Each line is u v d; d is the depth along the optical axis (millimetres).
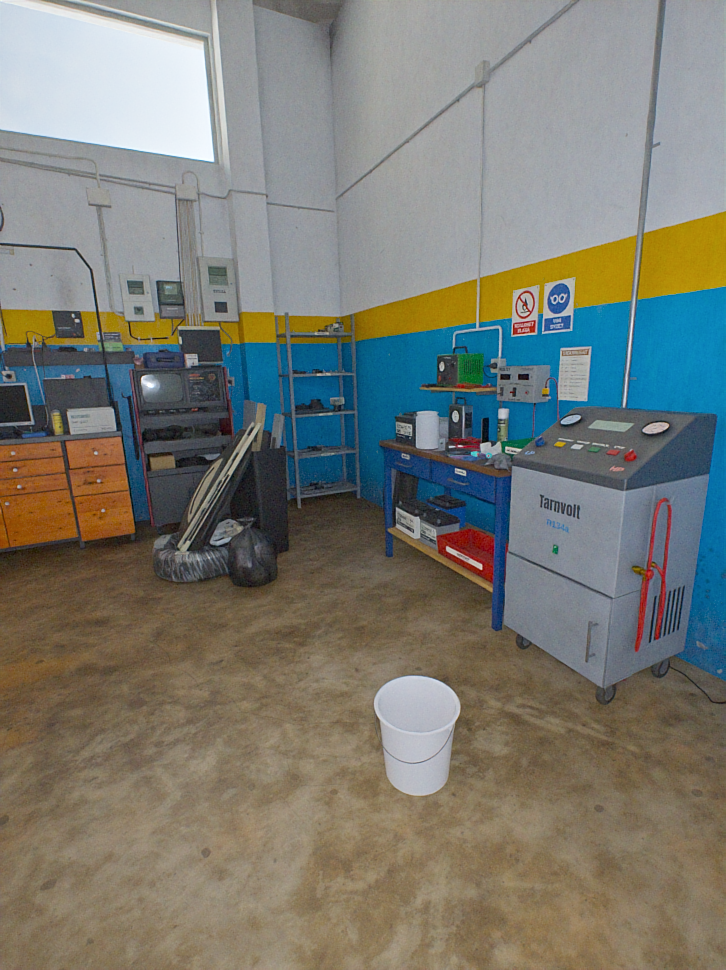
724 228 1794
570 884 1241
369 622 2562
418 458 2872
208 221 4238
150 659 2285
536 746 1695
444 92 3084
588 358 2389
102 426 3640
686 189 1892
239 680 2110
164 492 3946
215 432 4172
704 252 1865
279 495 3467
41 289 3805
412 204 3562
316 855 1336
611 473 1662
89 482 3659
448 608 2685
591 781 1546
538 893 1222
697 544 1881
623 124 2081
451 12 2931
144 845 1378
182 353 3900
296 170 4481
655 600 1825
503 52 2614
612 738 1720
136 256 4048
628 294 2163
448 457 2571
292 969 1081
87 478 3648
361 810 1469
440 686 1640
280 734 1788
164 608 2782
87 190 3757
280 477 3444
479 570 2541
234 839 1389
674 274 1975
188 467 3997
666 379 2062
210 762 1668
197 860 1332
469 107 2902
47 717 1912
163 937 1150
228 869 1305
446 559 2797
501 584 2384
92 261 3918
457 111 3000
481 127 2806
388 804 1487
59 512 3609
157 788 1569
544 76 2403
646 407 2158
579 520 1793
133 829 1428
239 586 3040
